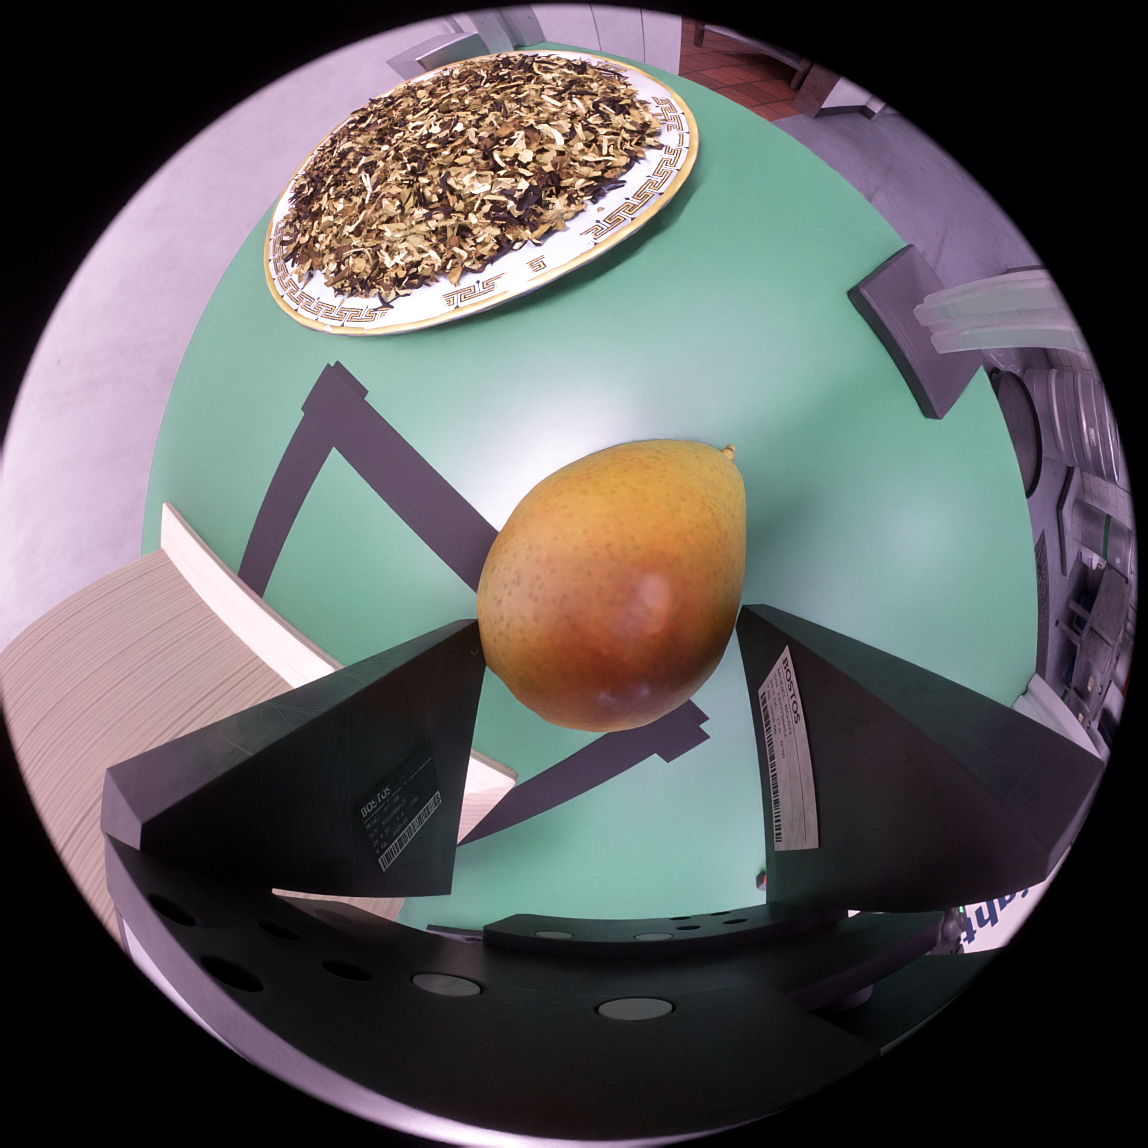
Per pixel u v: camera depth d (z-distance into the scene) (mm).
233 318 117
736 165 71
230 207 110
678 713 154
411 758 63
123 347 117
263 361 125
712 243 90
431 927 325
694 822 180
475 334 115
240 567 168
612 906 233
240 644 160
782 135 53
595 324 109
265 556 161
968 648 120
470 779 172
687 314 103
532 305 109
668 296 101
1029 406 419
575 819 190
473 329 114
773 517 122
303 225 77
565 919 54
